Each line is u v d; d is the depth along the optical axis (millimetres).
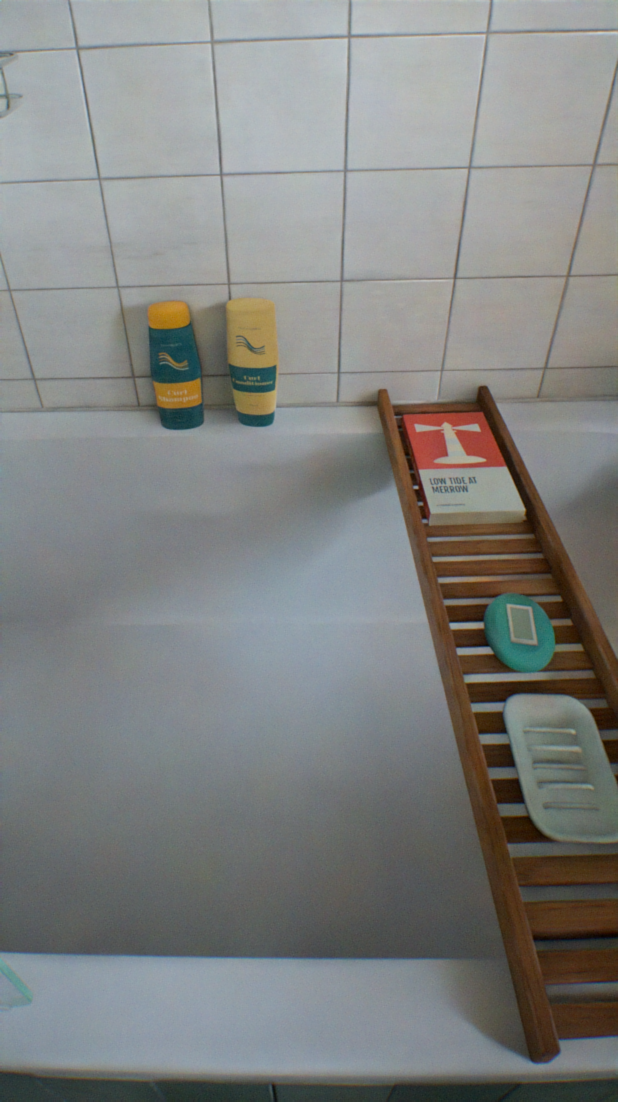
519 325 911
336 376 965
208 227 838
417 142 773
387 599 1127
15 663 1094
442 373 960
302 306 900
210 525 1047
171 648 1109
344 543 1063
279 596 1129
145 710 1021
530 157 780
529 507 778
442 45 713
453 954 760
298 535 1055
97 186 810
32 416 994
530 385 968
